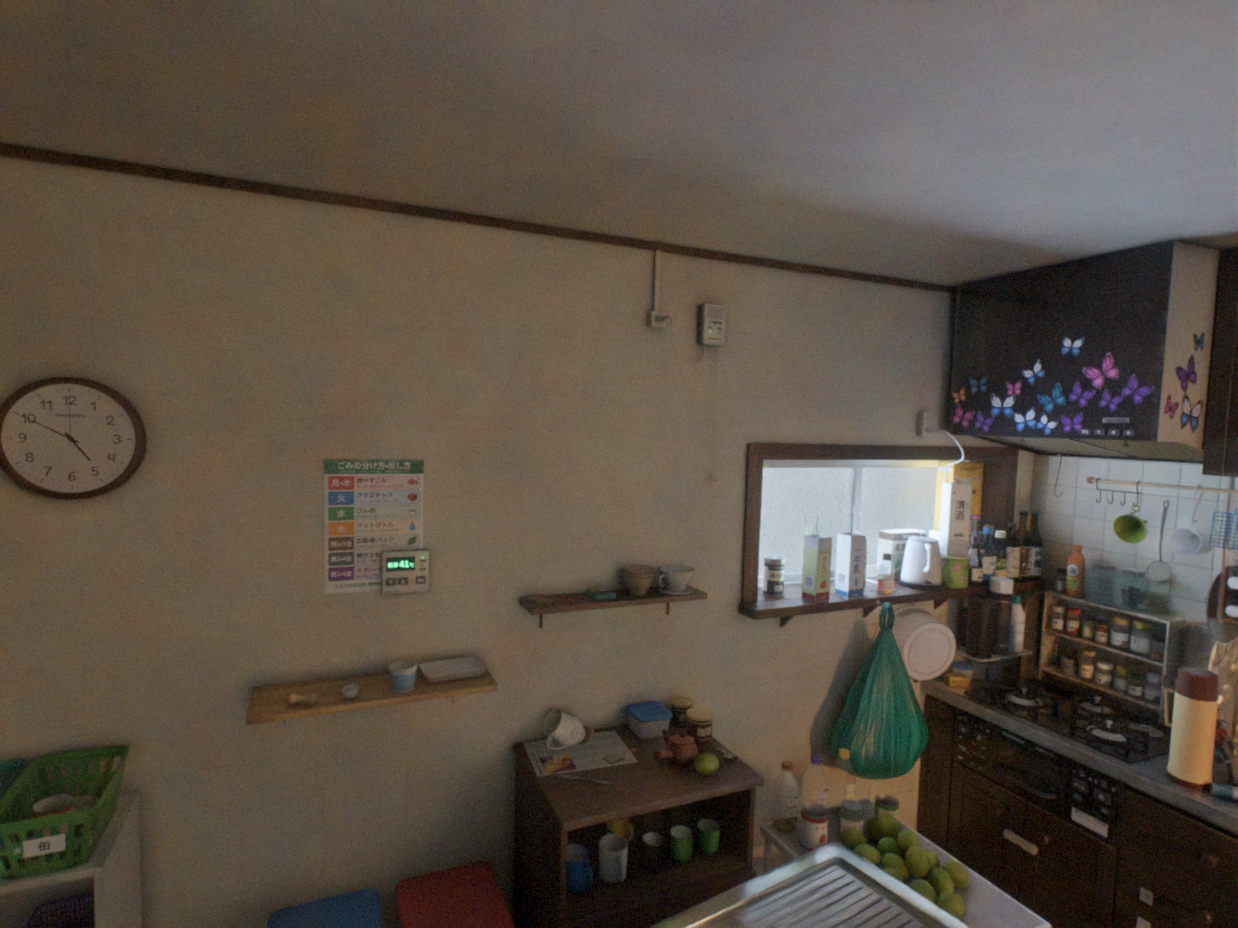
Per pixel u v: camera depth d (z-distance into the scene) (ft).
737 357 7.505
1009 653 8.898
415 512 6.226
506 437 6.519
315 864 6.110
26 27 3.360
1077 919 7.280
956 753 8.620
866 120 4.109
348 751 6.151
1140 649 8.104
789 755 8.237
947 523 8.848
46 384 4.966
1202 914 6.141
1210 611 7.108
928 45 3.296
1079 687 8.956
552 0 3.025
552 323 6.618
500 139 4.533
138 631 5.427
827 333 7.982
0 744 5.126
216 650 5.661
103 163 5.078
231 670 5.717
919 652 8.464
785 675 8.118
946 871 5.915
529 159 4.864
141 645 5.443
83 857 4.572
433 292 6.144
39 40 3.475
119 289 5.207
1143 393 6.593
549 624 6.845
